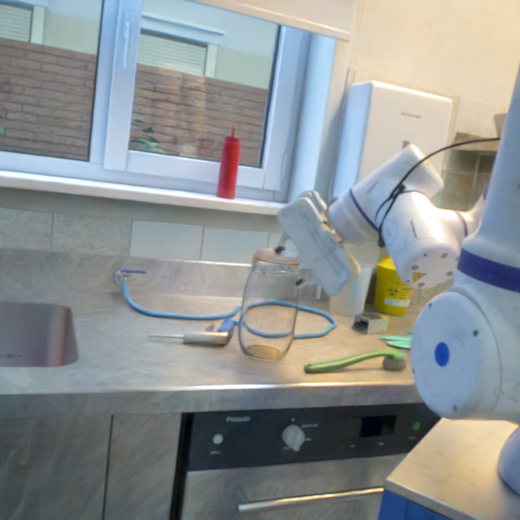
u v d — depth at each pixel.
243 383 0.959
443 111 1.572
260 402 0.966
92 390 0.850
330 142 1.616
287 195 1.797
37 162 1.495
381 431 1.114
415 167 0.899
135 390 0.876
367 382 1.050
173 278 1.510
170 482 0.979
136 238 1.461
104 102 1.526
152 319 1.266
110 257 1.435
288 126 1.720
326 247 1.031
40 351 1.295
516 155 0.602
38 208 1.359
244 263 1.592
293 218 1.052
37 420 0.867
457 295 0.651
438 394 0.662
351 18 1.558
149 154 1.581
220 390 0.932
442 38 1.682
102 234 1.426
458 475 0.768
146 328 1.193
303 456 1.056
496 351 0.594
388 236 0.885
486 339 0.597
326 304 1.675
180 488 1.007
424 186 0.919
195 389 0.915
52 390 0.828
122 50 1.494
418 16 1.636
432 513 0.703
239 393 0.947
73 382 0.866
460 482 0.749
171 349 1.084
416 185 0.917
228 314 1.365
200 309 1.413
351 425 1.082
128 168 1.567
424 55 1.671
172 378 0.940
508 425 0.970
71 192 1.347
